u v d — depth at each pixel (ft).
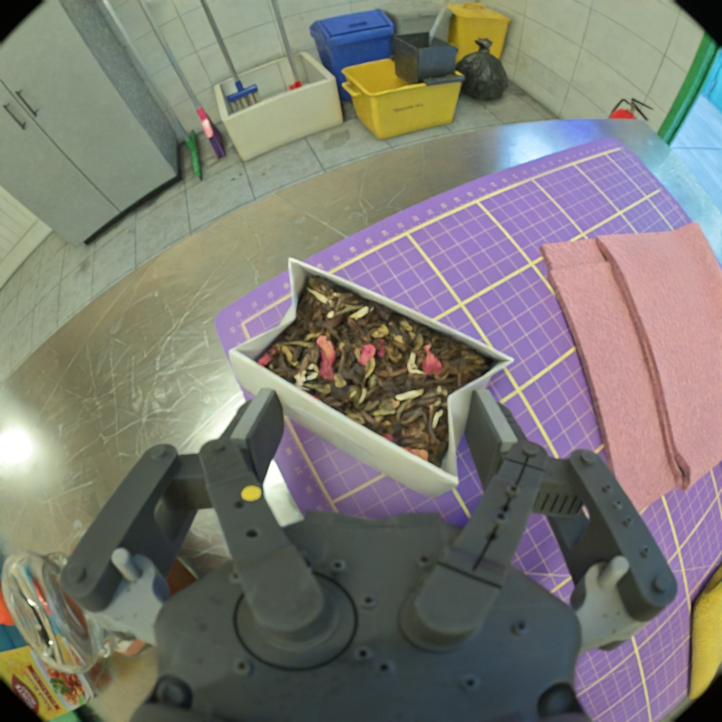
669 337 0.431
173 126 4.342
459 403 0.401
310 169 4.048
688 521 0.367
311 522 0.231
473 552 0.177
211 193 4.169
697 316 0.430
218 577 0.177
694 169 3.602
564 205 0.568
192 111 4.259
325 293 0.496
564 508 0.273
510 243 0.555
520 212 0.571
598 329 0.473
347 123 4.277
